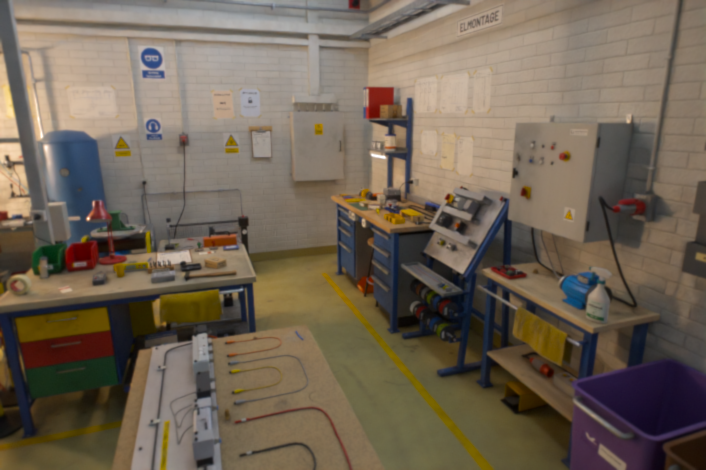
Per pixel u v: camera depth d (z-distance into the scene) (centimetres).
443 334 311.0
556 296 239.3
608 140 219.9
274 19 500.9
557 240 278.9
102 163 478.2
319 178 539.9
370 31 472.1
